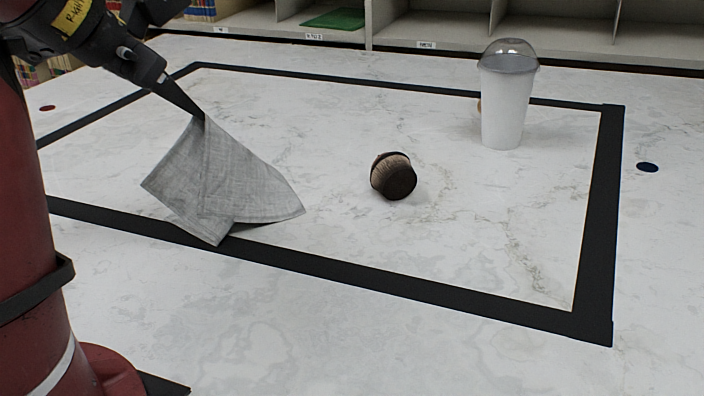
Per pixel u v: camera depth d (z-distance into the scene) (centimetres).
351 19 170.6
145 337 60.2
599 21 160.1
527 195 82.1
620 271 66.7
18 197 37.0
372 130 103.2
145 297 65.7
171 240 75.4
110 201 84.7
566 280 65.7
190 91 124.0
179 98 65.9
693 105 107.9
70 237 76.9
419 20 168.0
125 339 60.0
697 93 112.9
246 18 177.6
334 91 121.0
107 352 53.4
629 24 156.4
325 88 122.7
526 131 100.6
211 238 72.2
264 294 65.4
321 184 86.9
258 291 65.9
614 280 65.3
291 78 129.0
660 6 156.0
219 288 66.6
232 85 126.4
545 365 55.0
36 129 109.0
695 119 102.4
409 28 160.8
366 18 153.0
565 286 64.8
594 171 87.3
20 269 37.1
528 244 71.9
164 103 118.4
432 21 166.5
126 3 60.0
